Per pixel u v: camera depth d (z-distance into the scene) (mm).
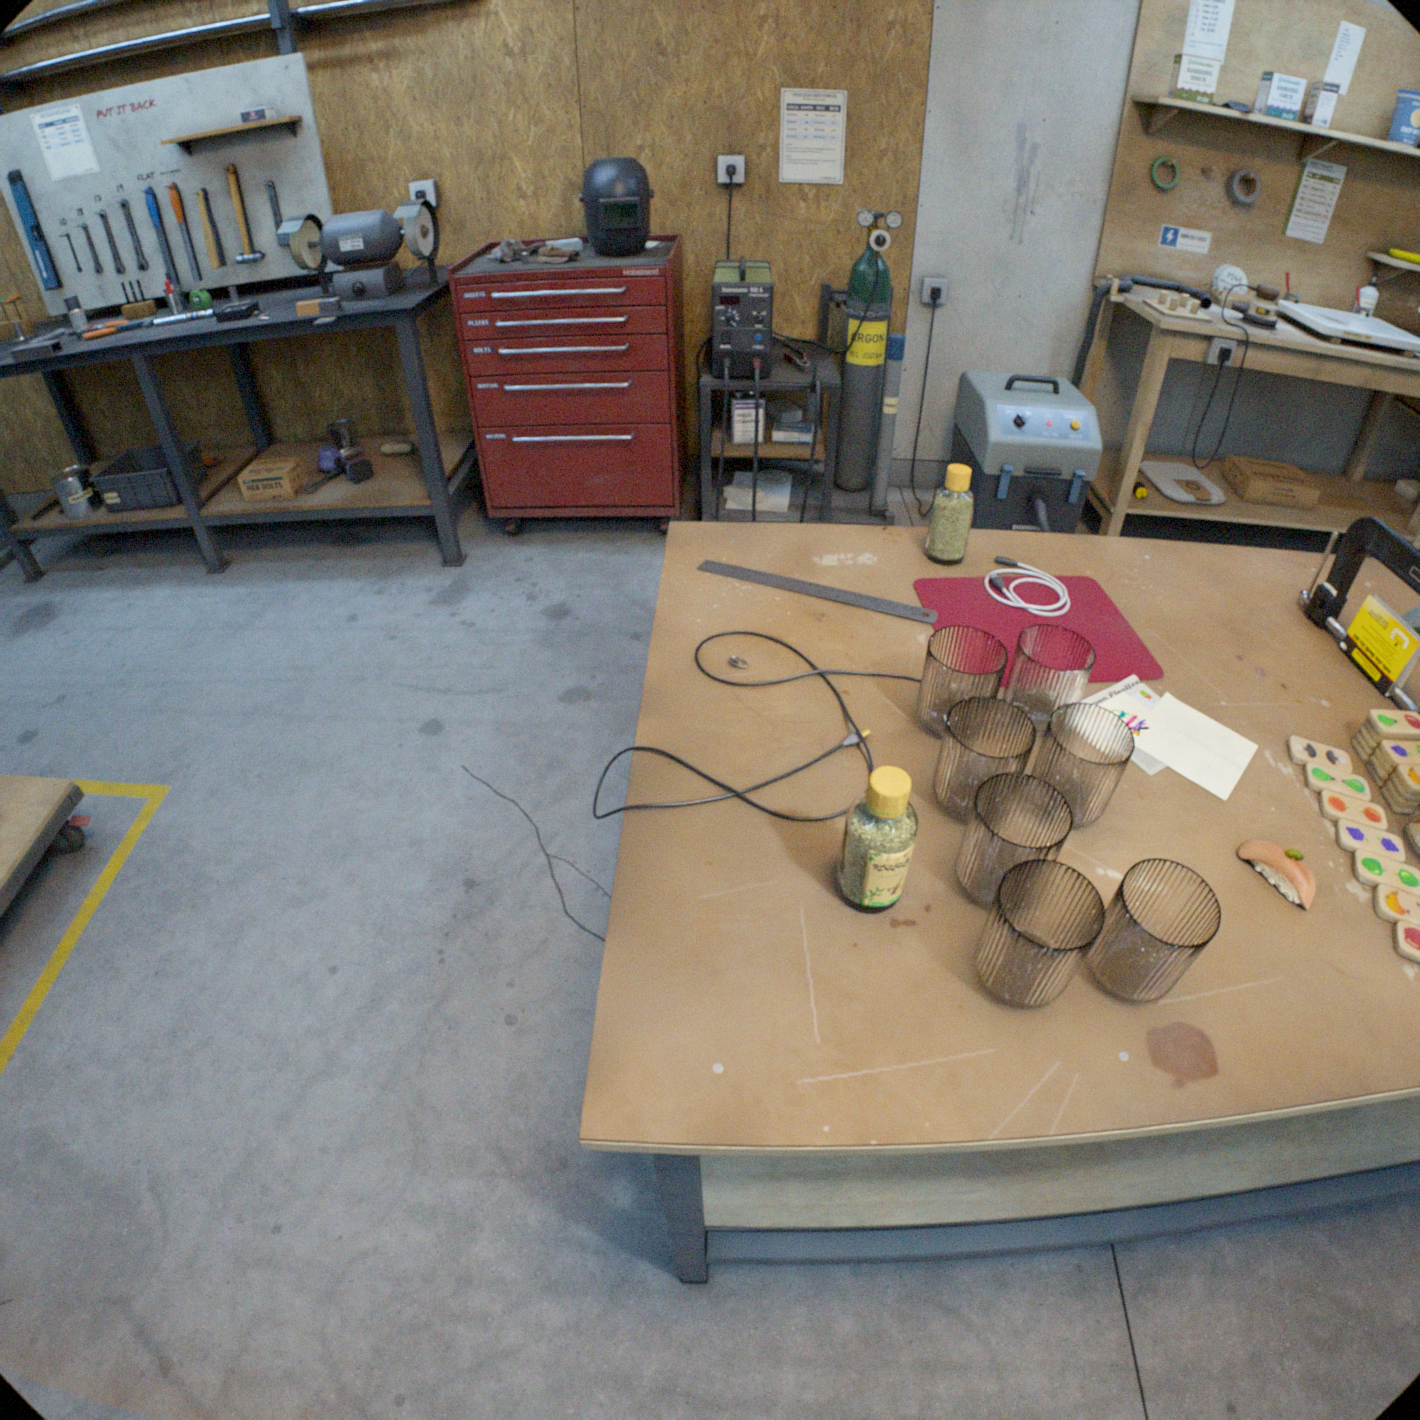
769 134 2269
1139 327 2601
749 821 758
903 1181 1017
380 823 1794
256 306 2172
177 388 2820
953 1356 988
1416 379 2104
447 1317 1031
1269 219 2271
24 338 2355
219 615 2466
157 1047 1337
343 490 2588
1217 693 899
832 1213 987
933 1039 587
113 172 2103
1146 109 2097
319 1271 1066
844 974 633
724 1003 615
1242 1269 1034
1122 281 2282
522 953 1542
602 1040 590
